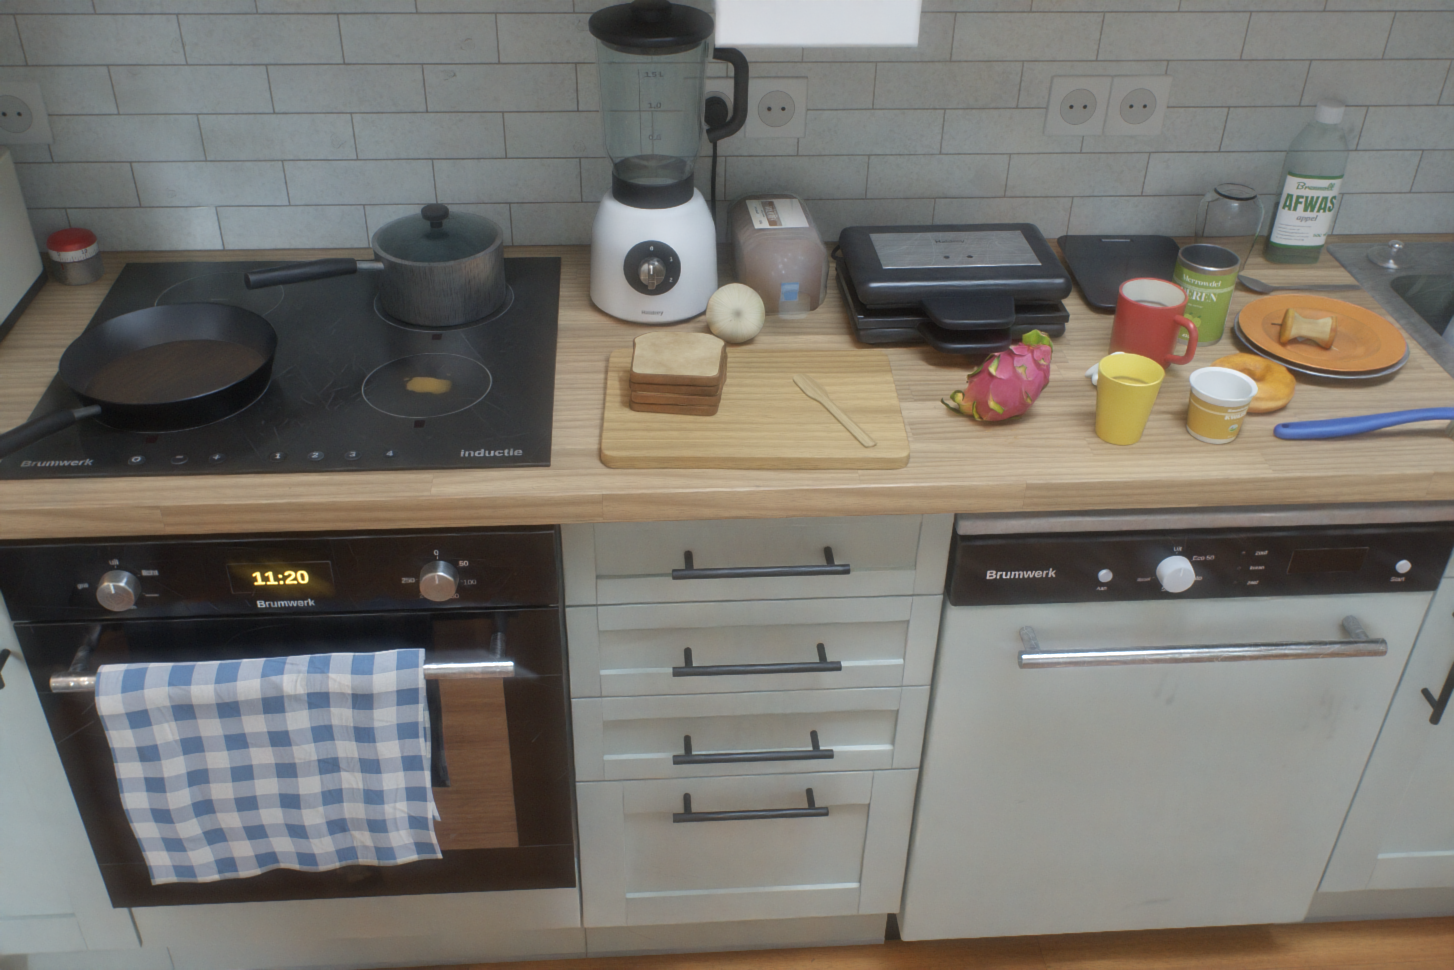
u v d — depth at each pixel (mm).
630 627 1650
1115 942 2135
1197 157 1980
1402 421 1584
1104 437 1586
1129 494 1538
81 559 1487
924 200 1988
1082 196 2002
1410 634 1725
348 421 1584
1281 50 1900
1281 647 1646
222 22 1779
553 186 1936
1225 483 1539
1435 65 1927
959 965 2095
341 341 1736
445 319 1763
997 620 1663
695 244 1750
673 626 1654
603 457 1526
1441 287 1977
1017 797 1843
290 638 1568
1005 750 1791
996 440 1587
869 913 1983
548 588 1554
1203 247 1775
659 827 1862
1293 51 1902
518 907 1921
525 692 1640
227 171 1891
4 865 1814
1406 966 2109
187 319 1716
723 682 1710
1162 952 2121
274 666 1519
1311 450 1582
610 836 1853
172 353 1693
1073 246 1976
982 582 1623
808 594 1640
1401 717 1831
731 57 1665
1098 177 1987
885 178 1964
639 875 1914
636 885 1925
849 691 1734
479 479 1504
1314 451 1580
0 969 2017
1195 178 1998
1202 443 1590
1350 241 2050
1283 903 2011
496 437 1562
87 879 1829
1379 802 1925
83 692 1592
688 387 1564
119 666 1512
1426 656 1771
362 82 1835
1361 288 1923
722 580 1619
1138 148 1966
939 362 1732
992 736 1774
